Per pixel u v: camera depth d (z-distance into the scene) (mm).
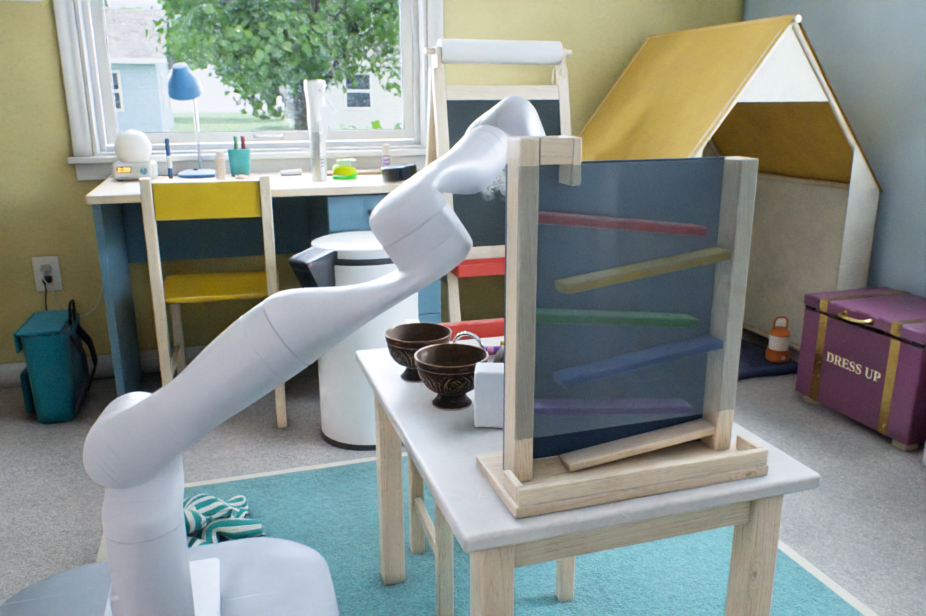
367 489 2010
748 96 2387
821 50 2883
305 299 872
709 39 2696
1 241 2646
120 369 2343
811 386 2535
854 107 2758
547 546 964
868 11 2665
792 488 1010
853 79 2752
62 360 2396
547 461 1006
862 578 1639
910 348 2155
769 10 3129
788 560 1695
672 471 967
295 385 2760
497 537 887
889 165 2636
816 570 1662
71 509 1927
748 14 3251
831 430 2370
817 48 2901
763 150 3050
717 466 987
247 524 1768
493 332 1643
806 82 2438
